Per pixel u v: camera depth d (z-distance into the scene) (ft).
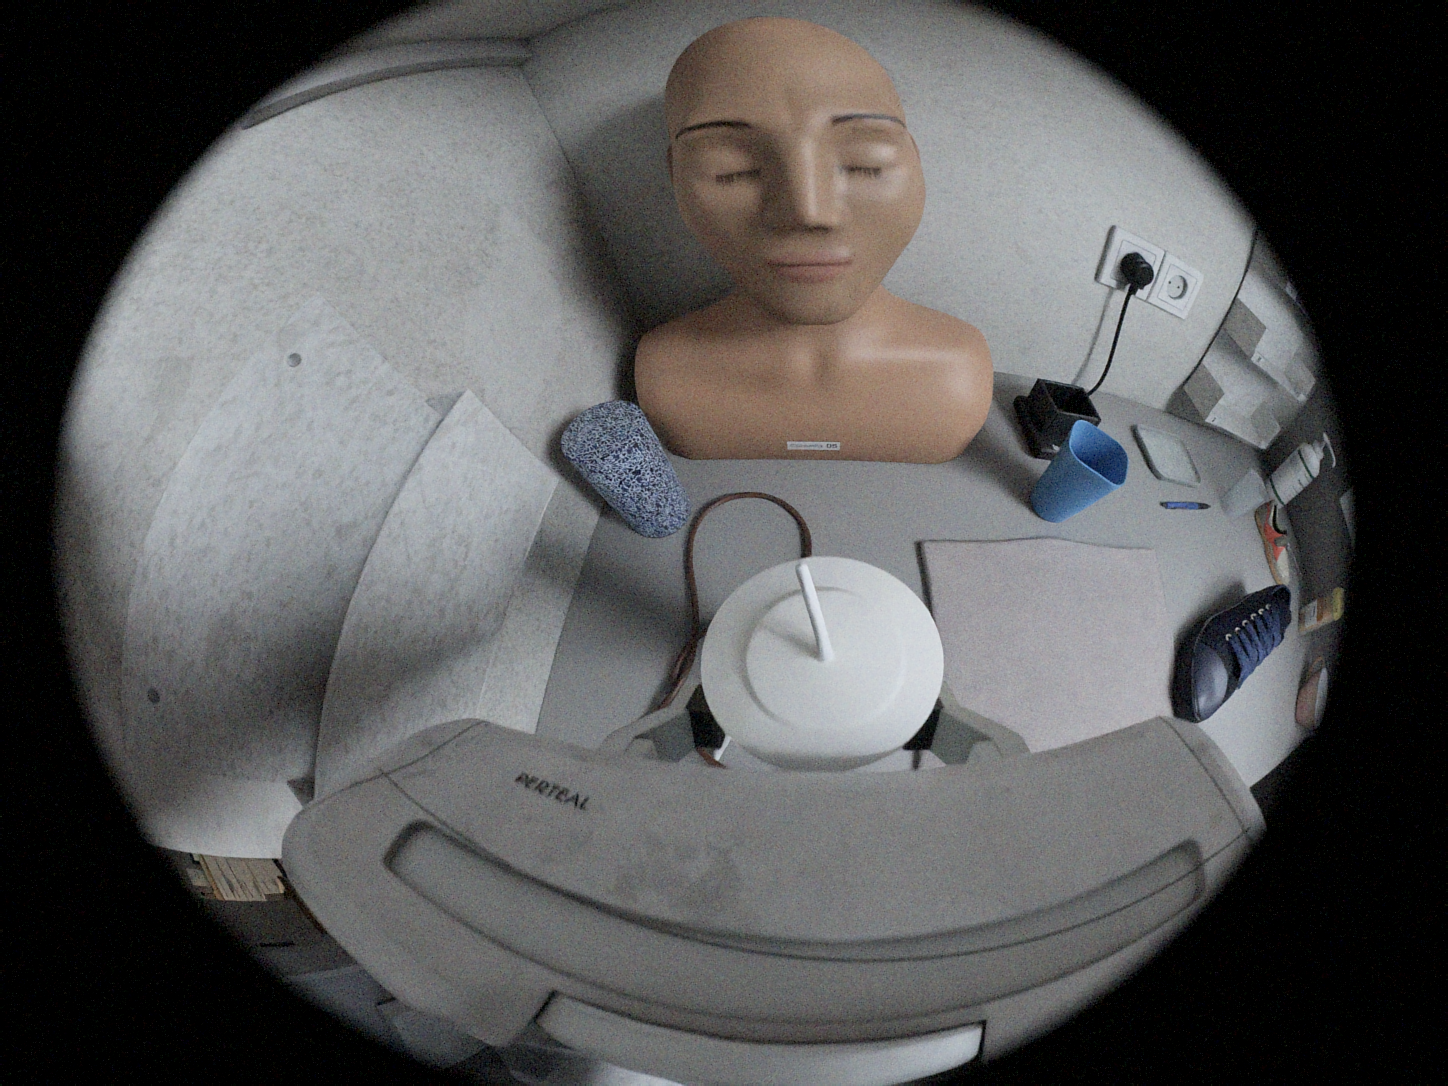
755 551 1.105
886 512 1.065
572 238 0.890
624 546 1.215
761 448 1.189
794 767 0.224
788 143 0.300
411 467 0.589
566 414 1.063
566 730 0.964
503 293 0.720
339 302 0.360
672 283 1.228
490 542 0.657
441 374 0.625
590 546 1.246
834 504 1.117
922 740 0.281
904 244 0.475
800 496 1.157
